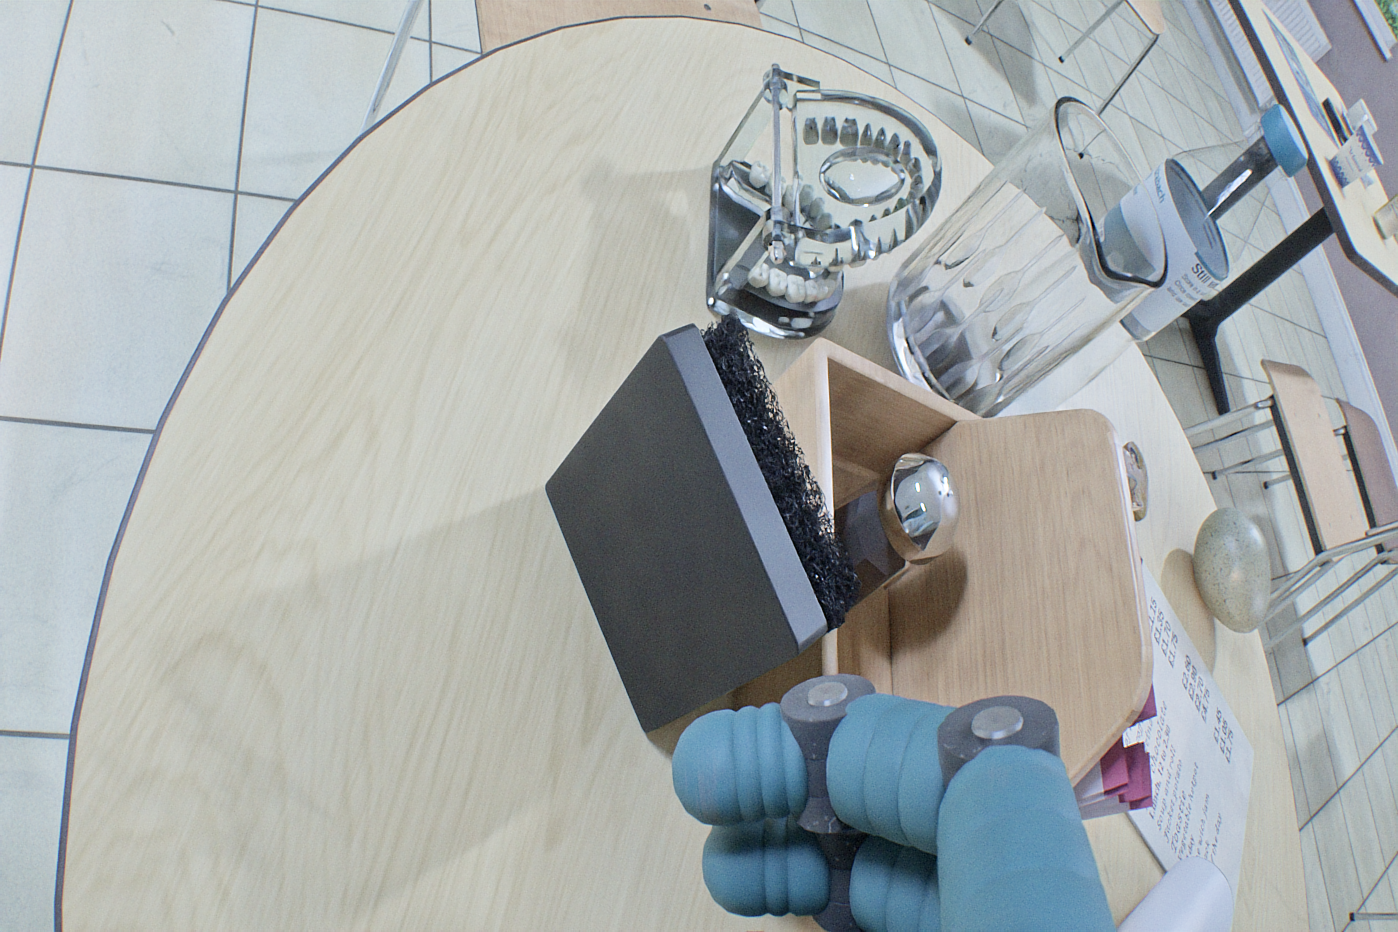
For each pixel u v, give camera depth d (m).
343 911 0.239
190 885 0.219
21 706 0.750
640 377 0.266
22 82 0.993
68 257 0.953
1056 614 0.295
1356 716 2.299
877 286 0.484
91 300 0.951
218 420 0.278
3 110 0.965
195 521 0.262
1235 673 0.543
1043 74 2.628
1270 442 2.605
